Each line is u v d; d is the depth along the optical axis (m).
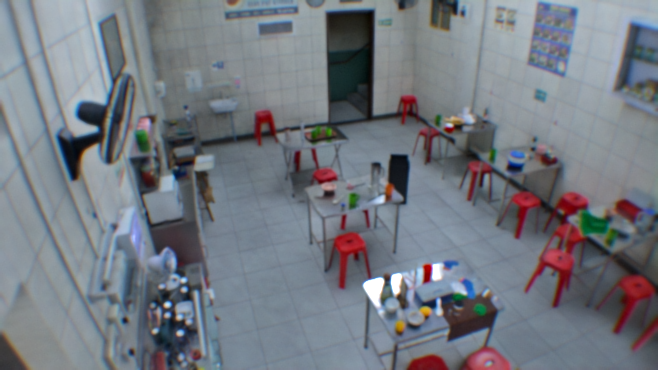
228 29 6.377
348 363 3.276
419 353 3.337
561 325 3.492
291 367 3.251
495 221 4.983
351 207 3.987
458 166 6.299
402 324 2.634
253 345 3.451
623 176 3.937
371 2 6.912
